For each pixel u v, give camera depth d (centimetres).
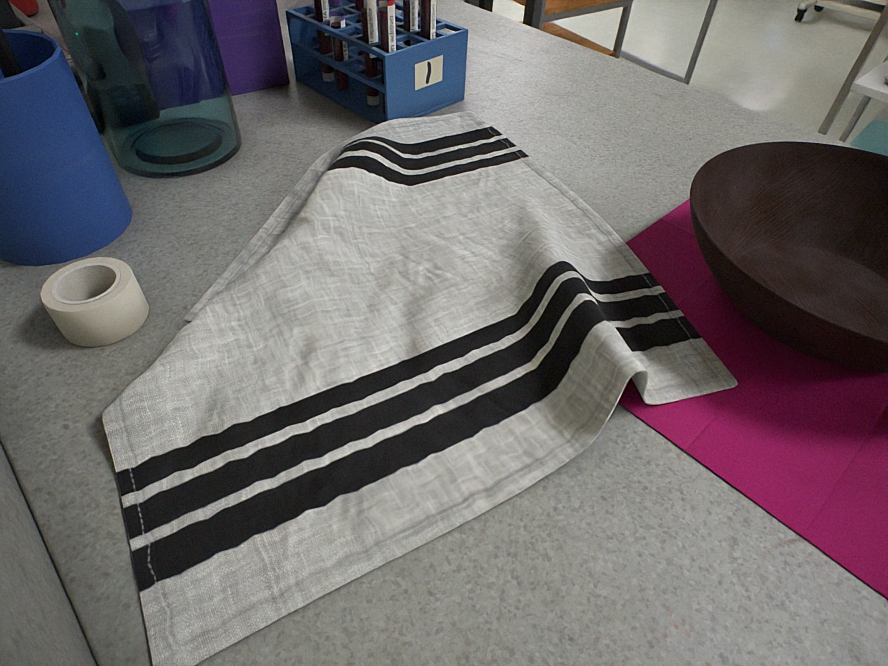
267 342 27.7
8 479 22.0
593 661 19.0
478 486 23.3
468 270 32.8
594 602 20.4
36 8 60.1
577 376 25.7
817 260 34.4
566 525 22.4
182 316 29.8
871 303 31.8
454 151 42.6
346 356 27.5
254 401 25.8
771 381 27.8
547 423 25.5
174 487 22.9
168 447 24.0
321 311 28.9
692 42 316.3
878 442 25.5
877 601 20.7
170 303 30.4
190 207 36.7
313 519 22.1
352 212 33.7
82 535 21.5
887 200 33.9
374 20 41.6
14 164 28.2
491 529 22.2
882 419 26.4
